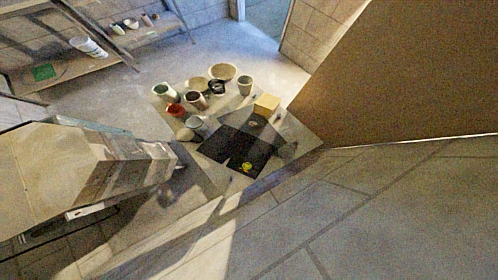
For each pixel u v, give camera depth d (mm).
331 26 1074
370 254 172
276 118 622
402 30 246
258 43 1763
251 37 1802
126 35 1407
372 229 201
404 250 158
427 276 130
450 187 202
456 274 122
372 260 165
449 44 219
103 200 578
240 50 1723
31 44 1281
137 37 1401
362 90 380
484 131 257
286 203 415
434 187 215
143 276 438
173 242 609
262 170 545
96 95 1506
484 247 129
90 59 1402
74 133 534
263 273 224
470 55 211
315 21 1138
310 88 532
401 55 270
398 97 325
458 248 137
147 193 1163
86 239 966
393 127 387
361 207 252
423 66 258
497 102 223
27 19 1145
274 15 1952
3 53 1249
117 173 584
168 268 405
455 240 144
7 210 444
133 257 707
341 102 465
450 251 138
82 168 488
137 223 1088
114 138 653
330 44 1176
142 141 828
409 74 281
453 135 296
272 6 2022
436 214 177
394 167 314
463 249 135
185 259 404
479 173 199
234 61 1661
